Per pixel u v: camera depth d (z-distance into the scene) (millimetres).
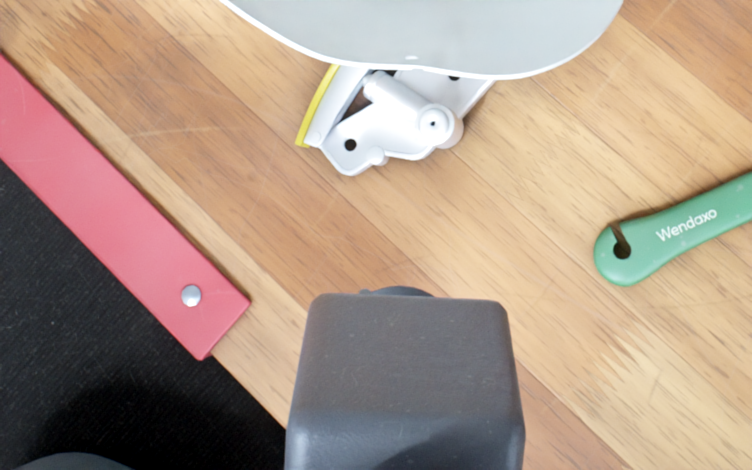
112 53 464
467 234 430
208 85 455
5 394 1298
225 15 460
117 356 1289
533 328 421
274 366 431
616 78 433
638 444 408
